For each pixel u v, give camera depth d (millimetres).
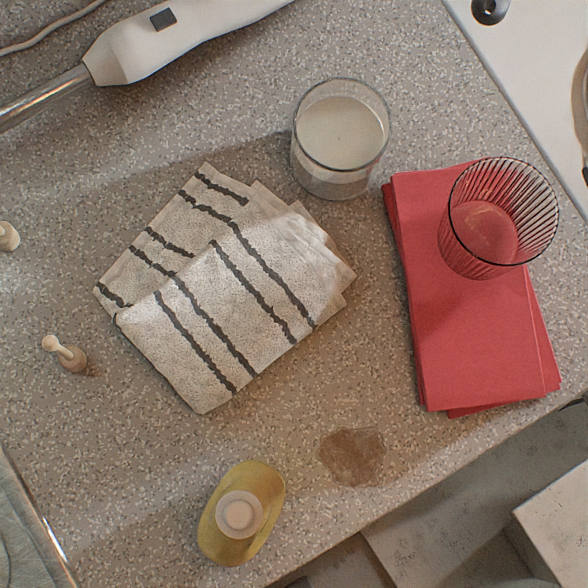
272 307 869
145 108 936
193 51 947
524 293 879
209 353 862
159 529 869
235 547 706
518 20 969
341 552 1760
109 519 869
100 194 920
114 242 912
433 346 866
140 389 890
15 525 863
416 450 889
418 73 951
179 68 944
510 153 941
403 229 883
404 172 914
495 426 895
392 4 963
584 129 952
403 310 911
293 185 928
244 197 903
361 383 898
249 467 738
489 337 870
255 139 934
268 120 938
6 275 904
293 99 942
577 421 1801
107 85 915
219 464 881
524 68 960
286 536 872
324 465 884
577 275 922
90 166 924
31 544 861
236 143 933
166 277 884
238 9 910
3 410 883
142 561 864
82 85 904
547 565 1000
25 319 897
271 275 875
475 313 873
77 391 888
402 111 944
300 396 894
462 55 956
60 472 875
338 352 902
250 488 703
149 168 926
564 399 902
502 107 948
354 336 905
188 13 902
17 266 905
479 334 870
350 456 886
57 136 928
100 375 891
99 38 901
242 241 884
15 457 876
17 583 855
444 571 1747
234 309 872
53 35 945
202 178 921
